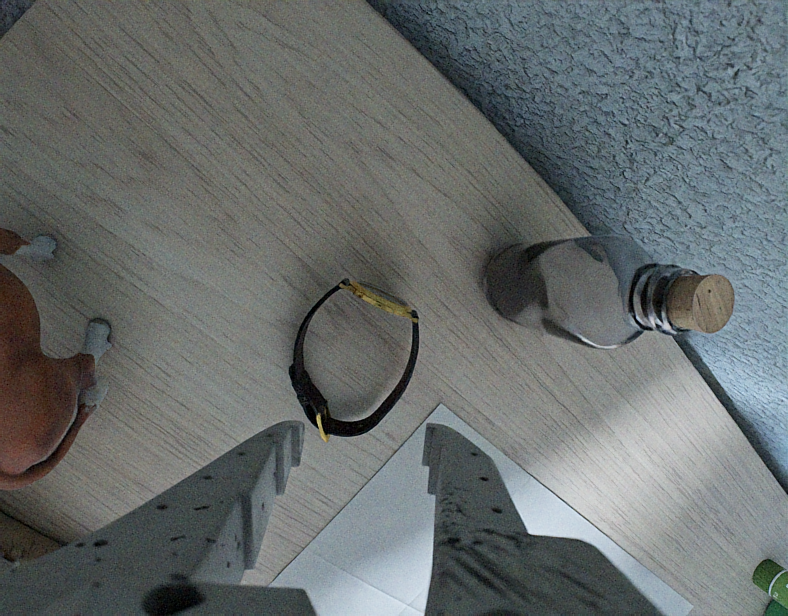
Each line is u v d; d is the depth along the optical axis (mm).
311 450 171
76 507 154
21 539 143
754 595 253
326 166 157
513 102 171
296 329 163
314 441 170
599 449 201
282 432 82
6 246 115
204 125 146
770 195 111
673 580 229
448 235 170
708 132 111
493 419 185
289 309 162
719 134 109
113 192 143
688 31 91
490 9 134
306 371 164
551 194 177
